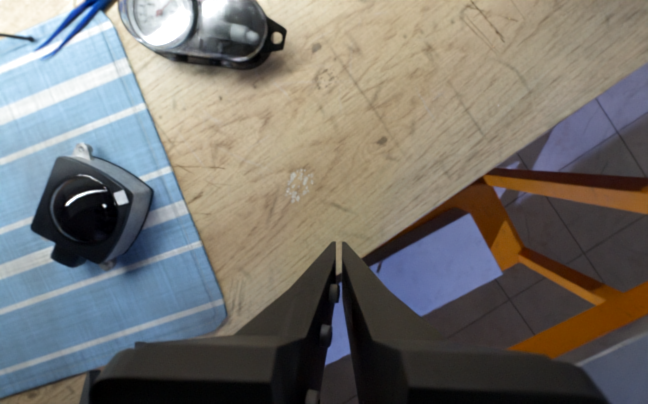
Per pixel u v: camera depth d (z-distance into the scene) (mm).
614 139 1079
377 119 275
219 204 291
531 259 866
